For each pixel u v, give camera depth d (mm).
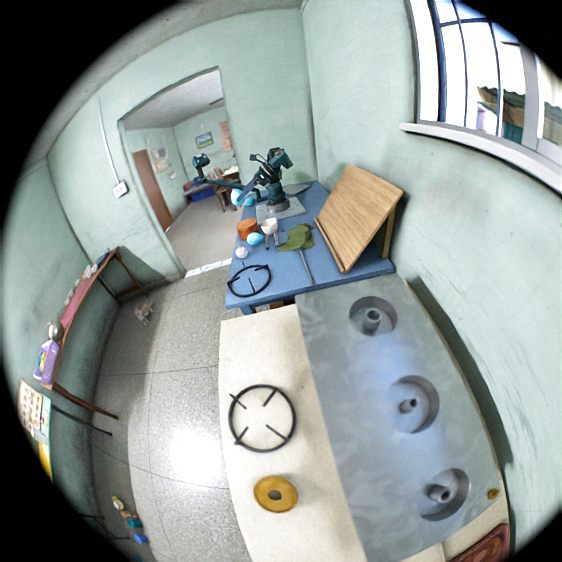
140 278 1724
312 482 265
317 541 155
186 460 729
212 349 1320
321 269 696
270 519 196
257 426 353
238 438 303
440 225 409
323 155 1196
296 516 206
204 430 901
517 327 227
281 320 547
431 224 443
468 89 156
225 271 1946
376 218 549
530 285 188
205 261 2134
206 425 926
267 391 411
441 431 238
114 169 754
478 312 341
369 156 627
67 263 755
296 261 738
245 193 621
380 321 461
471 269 343
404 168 462
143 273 1698
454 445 212
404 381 354
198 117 2942
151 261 1642
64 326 525
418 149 369
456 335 430
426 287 541
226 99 817
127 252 1420
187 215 3627
